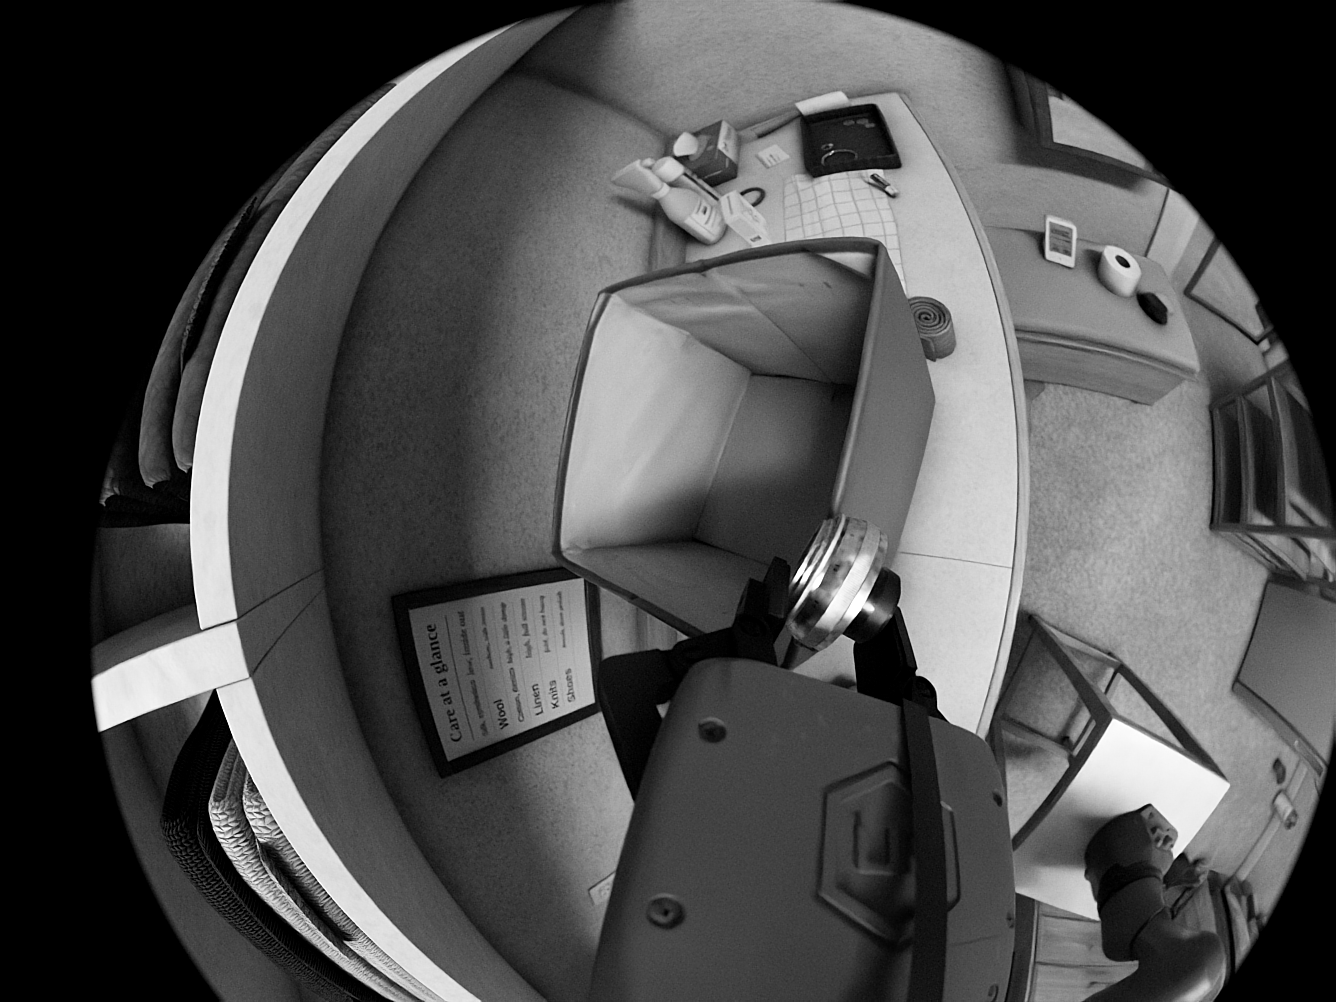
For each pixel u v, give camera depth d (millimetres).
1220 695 378
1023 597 947
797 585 130
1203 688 451
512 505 401
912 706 86
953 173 160
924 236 250
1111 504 674
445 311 245
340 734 161
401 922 92
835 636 129
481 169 147
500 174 174
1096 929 455
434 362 264
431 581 333
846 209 287
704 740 66
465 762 375
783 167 296
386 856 142
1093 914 272
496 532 391
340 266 62
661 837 52
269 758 51
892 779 68
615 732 86
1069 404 679
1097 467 678
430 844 335
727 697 75
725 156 303
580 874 570
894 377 182
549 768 503
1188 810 170
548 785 503
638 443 370
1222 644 379
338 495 222
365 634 273
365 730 274
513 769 450
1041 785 948
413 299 205
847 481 170
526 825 471
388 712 300
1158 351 217
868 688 139
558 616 480
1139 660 670
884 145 182
